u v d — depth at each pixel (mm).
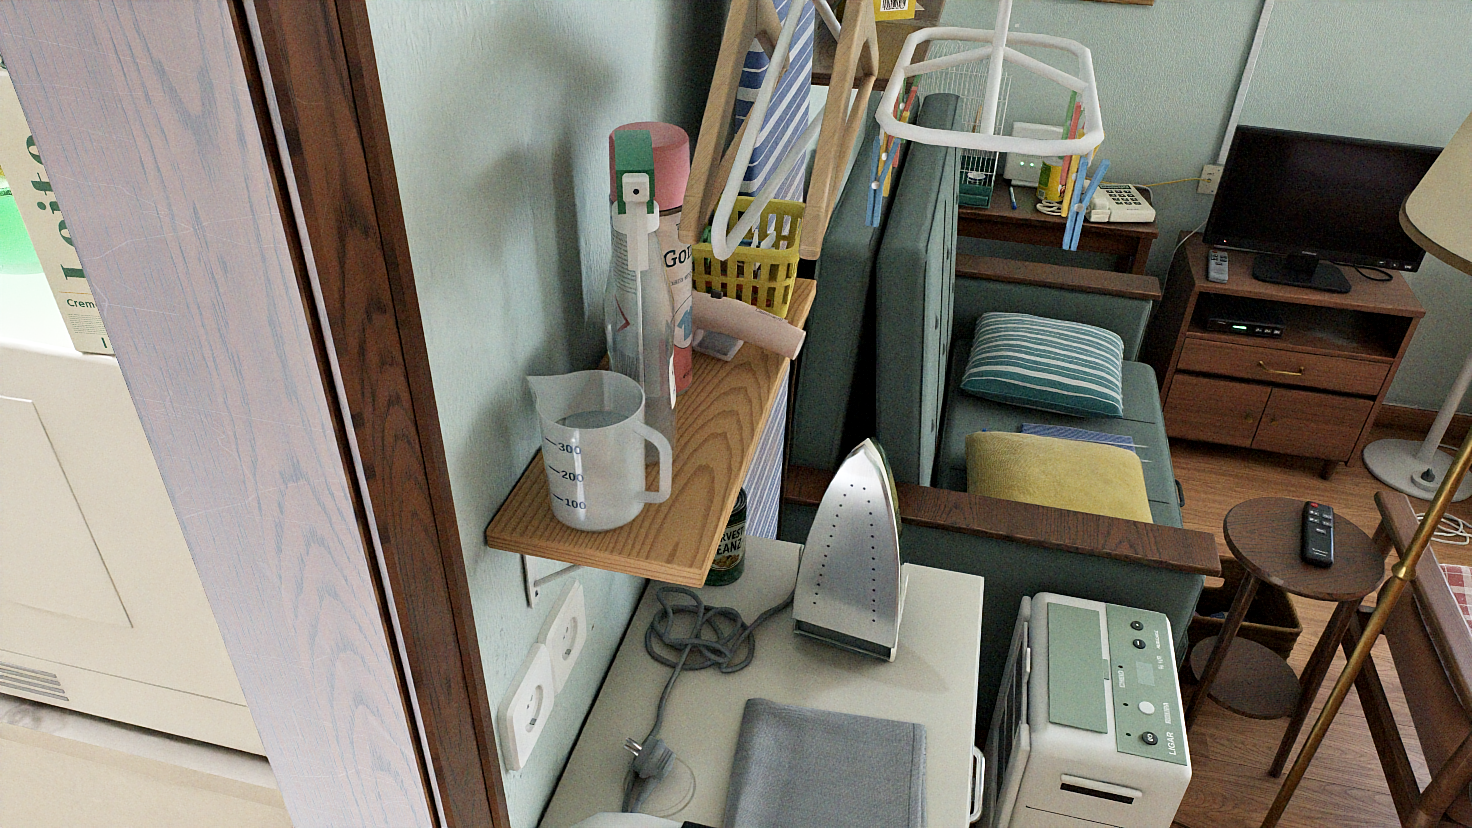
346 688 662
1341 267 2676
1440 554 2590
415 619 630
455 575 665
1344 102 2613
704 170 618
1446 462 2868
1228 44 2604
